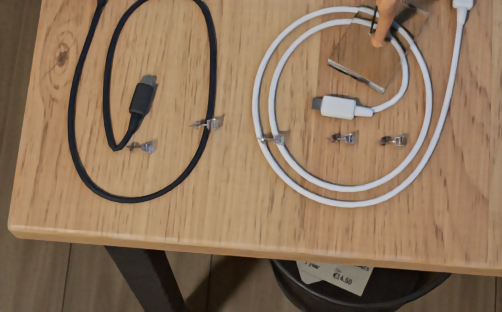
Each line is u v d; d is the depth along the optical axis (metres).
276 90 0.706
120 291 1.417
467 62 0.710
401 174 0.689
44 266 1.427
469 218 0.680
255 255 0.691
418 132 0.697
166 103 0.704
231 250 0.683
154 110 0.703
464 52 0.712
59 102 0.705
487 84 0.706
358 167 0.690
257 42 0.716
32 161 0.694
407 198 0.684
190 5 0.724
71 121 0.698
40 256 1.431
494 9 0.721
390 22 0.675
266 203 0.684
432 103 0.702
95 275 1.423
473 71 0.708
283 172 0.687
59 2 0.726
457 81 0.706
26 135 0.699
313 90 0.706
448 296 1.410
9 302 1.414
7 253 1.433
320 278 1.413
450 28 0.717
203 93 0.706
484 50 0.713
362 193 0.685
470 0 0.716
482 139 0.695
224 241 0.678
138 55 0.714
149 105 0.704
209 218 0.682
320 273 1.414
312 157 0.693
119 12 0.723
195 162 0.689
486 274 0.688
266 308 1.408
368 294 1.408
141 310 1.409
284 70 0.710
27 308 1.411
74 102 0.703
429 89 0.701
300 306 1.373
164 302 1.068
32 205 0.686
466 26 0.718
